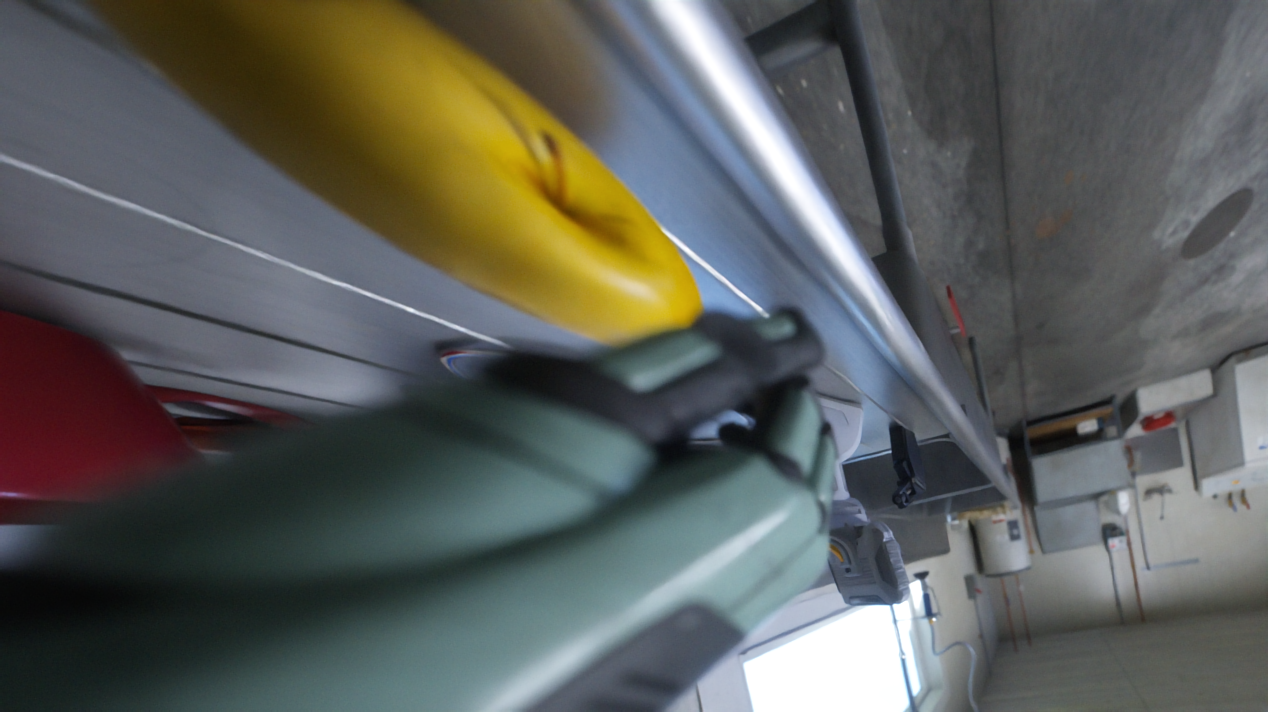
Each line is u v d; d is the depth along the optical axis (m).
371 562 0.052
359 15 0.109
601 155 0.151
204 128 0.157
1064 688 2.202
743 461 0.079
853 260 0.180
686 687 0.083
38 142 0.166
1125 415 2.814
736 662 0.645
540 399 0.063
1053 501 2.664
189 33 0.104
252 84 0.106
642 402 0.070
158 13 0.103
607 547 0.061
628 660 0.066
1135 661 2.434
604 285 0.132
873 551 0.319
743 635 0.092
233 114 0.110
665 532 0.067
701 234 0.175
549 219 0.122
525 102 0.124
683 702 0.562
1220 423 2.459
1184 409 2.794
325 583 0.050
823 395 0.322
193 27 0.104
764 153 0.136
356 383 0.269
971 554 2.919
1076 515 3.136
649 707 0.074
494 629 0.054
